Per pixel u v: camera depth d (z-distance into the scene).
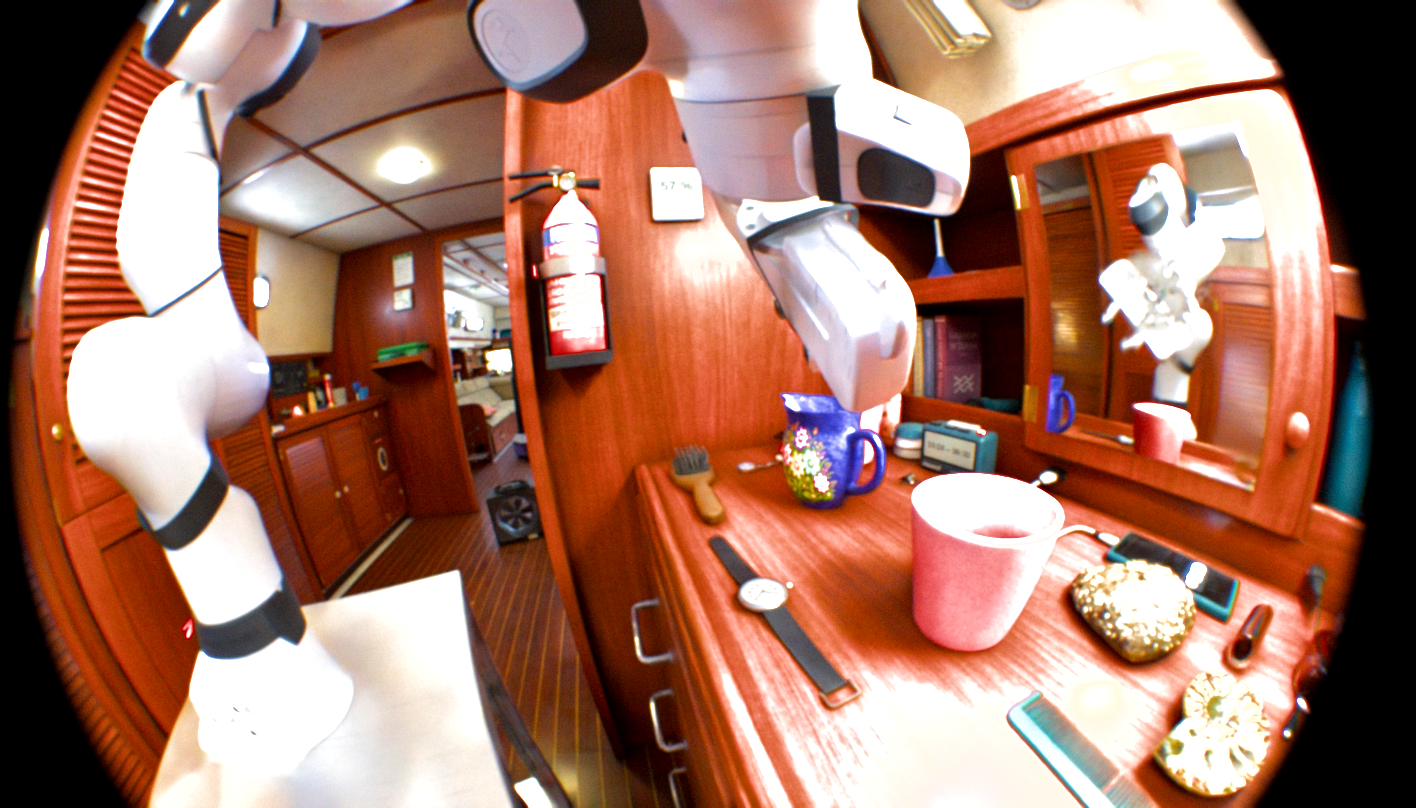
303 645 0.208
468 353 5.450
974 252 0.671
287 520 1.067
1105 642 0.144
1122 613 0.135
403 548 1.898
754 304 0.677
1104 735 0.086
